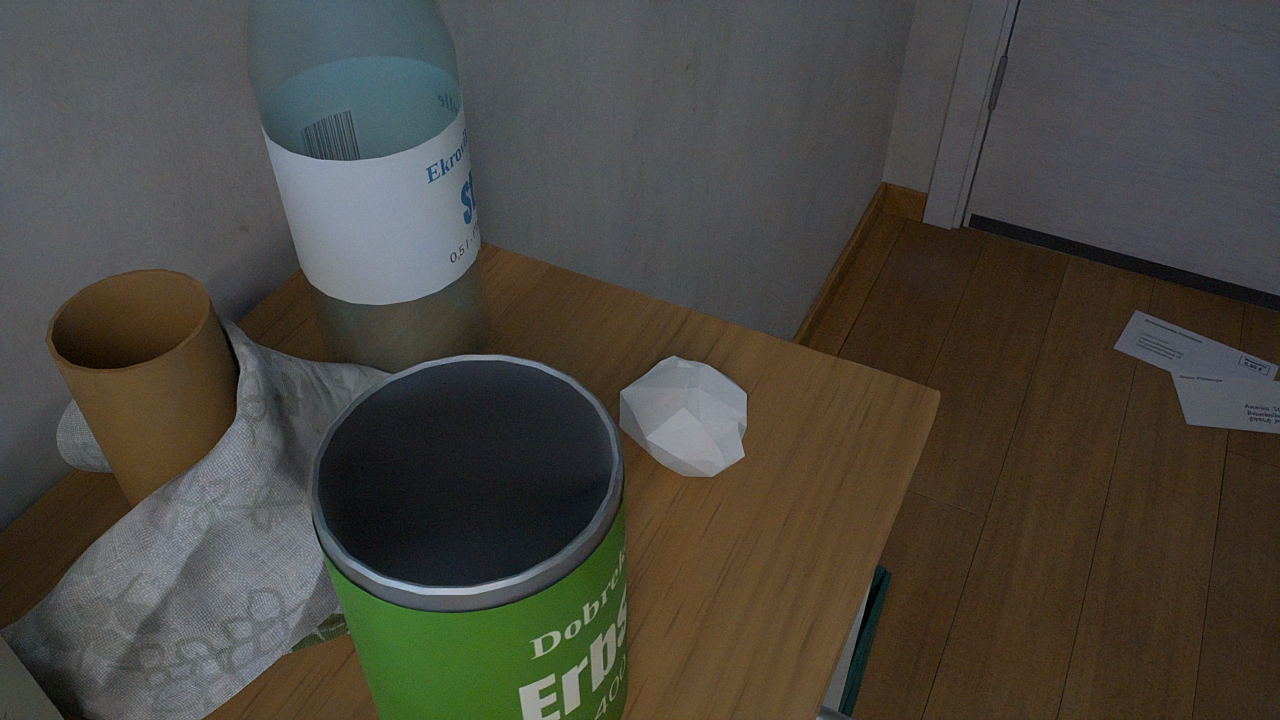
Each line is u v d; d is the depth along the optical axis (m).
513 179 0.660
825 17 1.212
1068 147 1.714
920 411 0.411
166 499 0.304
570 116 0.704
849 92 1.445
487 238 0.653
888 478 0.387
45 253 0.370
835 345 1.684
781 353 0.433
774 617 0.345
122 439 0.306
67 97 0.358
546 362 0.429
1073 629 1.322
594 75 0.718
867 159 1.717
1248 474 1.500
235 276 0.460
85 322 0.315
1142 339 1.694
